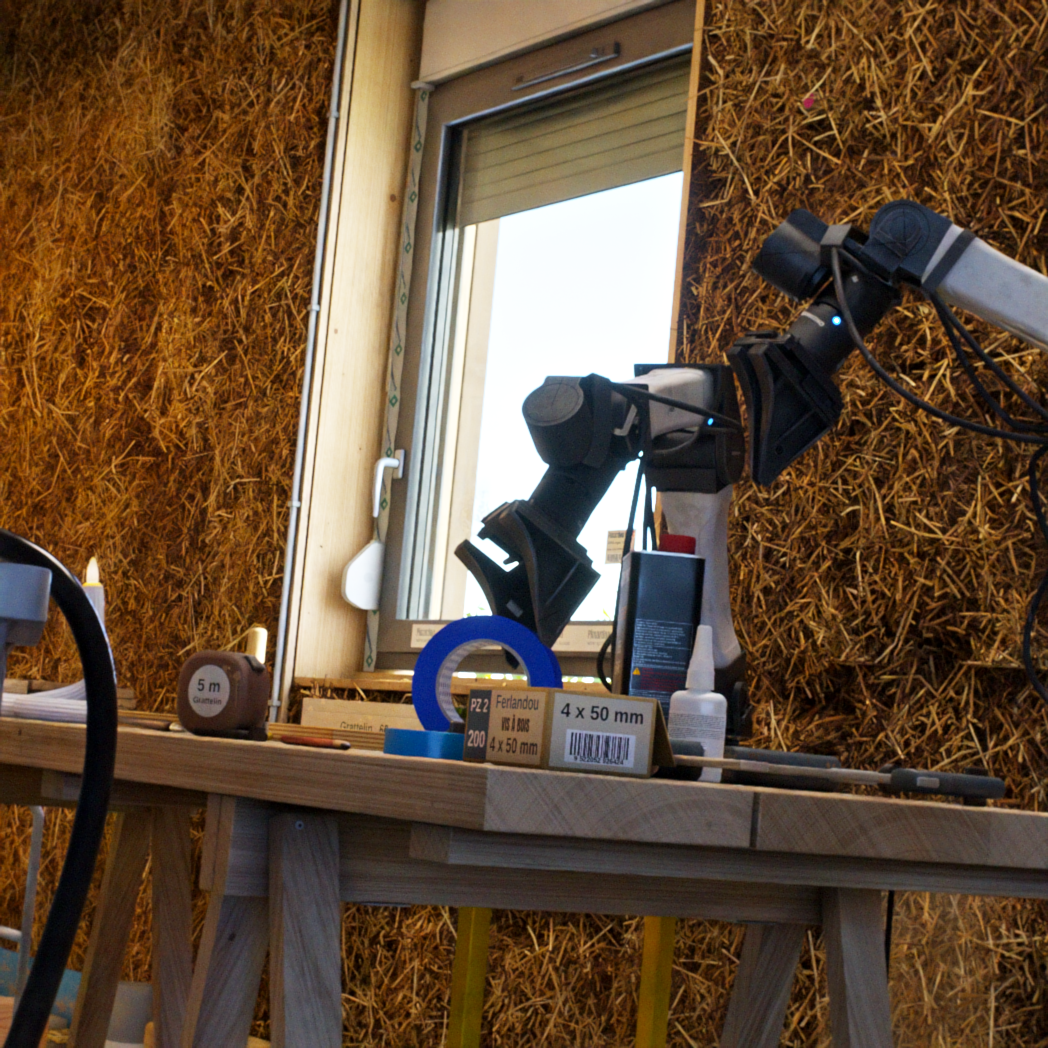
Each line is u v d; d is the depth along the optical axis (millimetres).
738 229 4164
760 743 3957
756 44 4176
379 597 5310
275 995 1626
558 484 2083
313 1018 1622
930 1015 3489
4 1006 5029
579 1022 4247
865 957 1900
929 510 3580
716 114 4236
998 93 3608
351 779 1512
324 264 5348
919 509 3616
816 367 2065
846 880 1614
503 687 1538
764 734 3953
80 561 6410
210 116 6186
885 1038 1888
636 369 2369
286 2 5710
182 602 5840
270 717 5253
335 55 5407
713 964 3983
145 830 3072
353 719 2534
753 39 4205
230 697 1884
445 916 4593
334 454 5342
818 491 3872
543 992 4346
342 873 1700
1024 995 3389
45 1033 5086
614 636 2189
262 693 1897
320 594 5312
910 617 3589
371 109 5421
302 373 5454
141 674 5960
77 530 6423
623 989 4114
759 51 4157
